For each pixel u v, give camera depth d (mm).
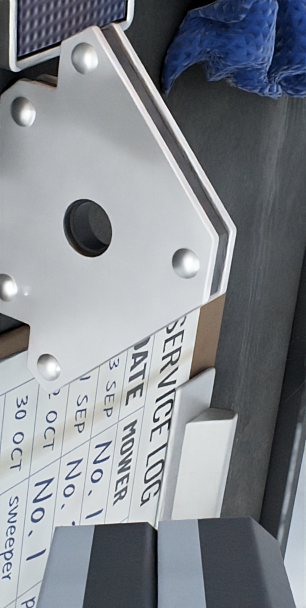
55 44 389
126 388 512
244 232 575
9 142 392
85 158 378
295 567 801
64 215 388
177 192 364
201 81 495
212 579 84
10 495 461
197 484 582
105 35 369
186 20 458
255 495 699
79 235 393
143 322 383
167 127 372
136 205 373
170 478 570
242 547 90
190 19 458
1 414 438
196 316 547
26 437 457
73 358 402
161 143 364
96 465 511
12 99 387
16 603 491
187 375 558
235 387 625
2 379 431
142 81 373
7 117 389
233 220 561
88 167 378
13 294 407
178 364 547
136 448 538
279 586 85
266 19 453
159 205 369
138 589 83
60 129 380
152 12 449
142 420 534
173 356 540
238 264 581
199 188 370
